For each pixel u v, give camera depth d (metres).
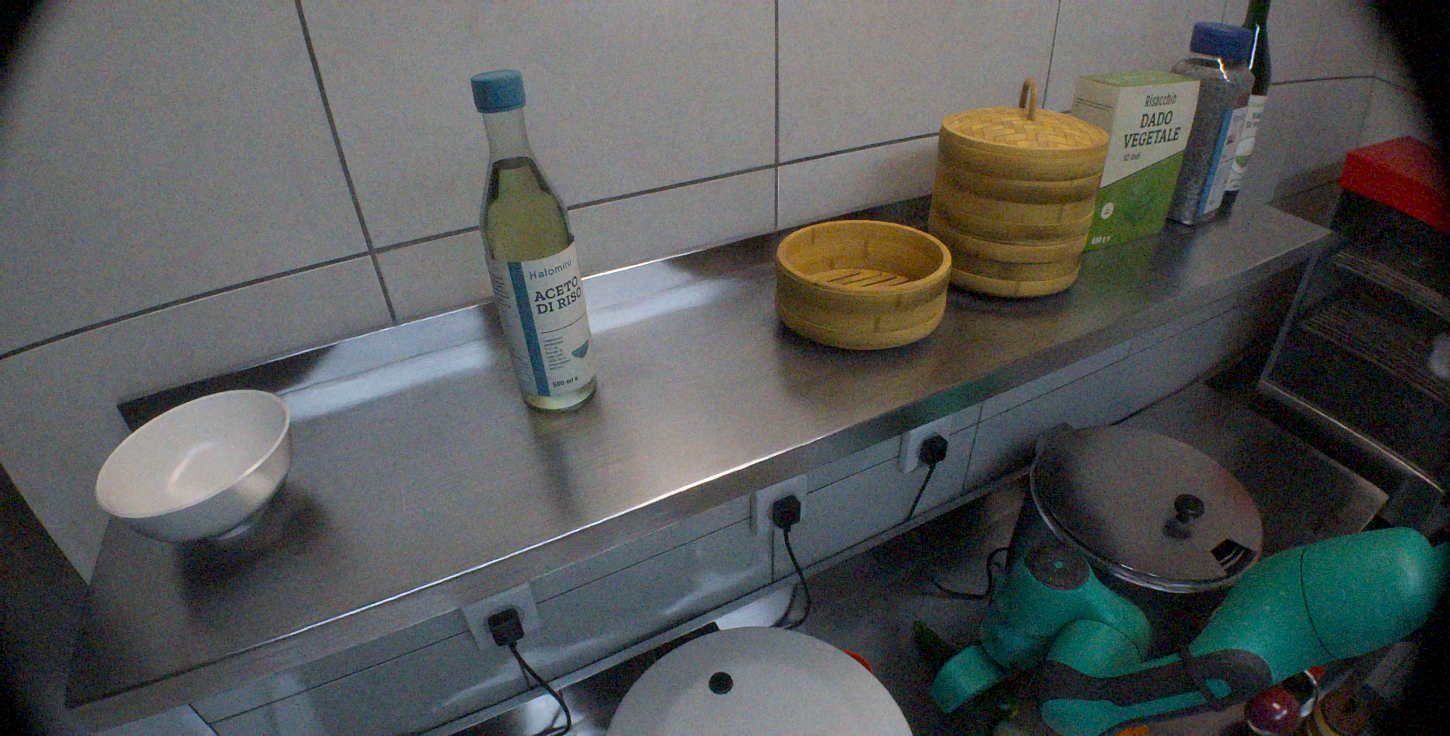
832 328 0.551
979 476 1.196
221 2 0.418
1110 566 0.842
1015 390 1.108
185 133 0.447
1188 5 0.848
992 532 1.229
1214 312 1.337
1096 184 0.570
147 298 0.487
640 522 0.439
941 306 0.569
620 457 0.472
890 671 1.011
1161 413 1.304
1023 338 0.575
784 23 0.615
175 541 0.380
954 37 0.707
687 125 0.624
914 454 1.030
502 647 0.861
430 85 0.511
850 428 0.489
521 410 0.525
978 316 0.610
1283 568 0.549
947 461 1.120
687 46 0.586
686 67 0.596
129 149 0.434
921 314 0.546
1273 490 1.103
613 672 0.944
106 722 0.328
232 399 0.459
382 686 0.801
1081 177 0.554
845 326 0.545
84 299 0.463
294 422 0.527
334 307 0.560
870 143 0.727
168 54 0.418
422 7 0.481
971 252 0.611
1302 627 0.516
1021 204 0.567
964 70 0.735
